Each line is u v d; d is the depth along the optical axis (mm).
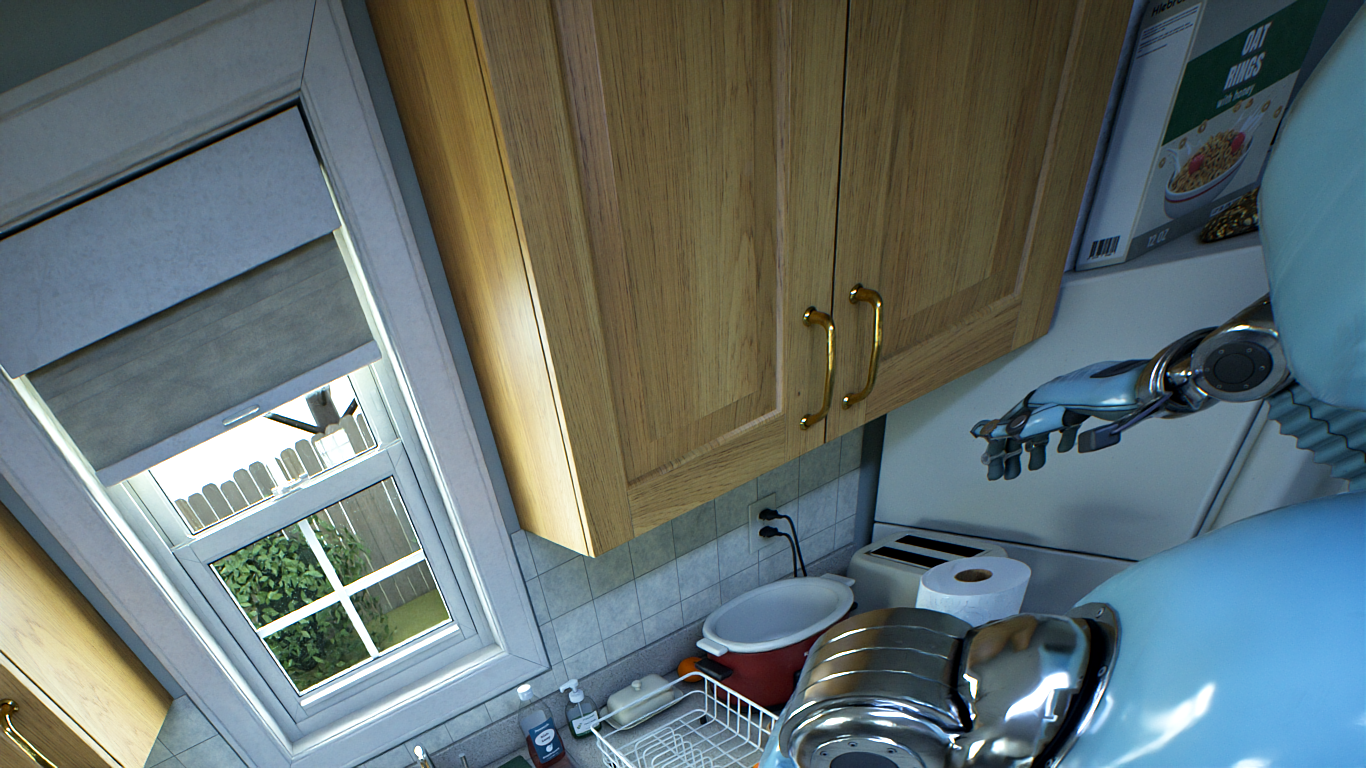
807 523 1235
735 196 607
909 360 773
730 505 1151
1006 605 745
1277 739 169
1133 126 698
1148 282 714
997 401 924
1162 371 451
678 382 696
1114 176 730
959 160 656
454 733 1255
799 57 559
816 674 316
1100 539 883
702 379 703
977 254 723
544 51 502
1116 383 488
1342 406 169
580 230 581
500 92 508
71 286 706
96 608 908
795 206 629
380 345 881
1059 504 911
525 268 600
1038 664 244
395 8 593
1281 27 643
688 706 1213
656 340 662
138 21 610
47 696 689
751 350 702
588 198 575
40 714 680
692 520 1144
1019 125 655
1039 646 247
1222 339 396
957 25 585
